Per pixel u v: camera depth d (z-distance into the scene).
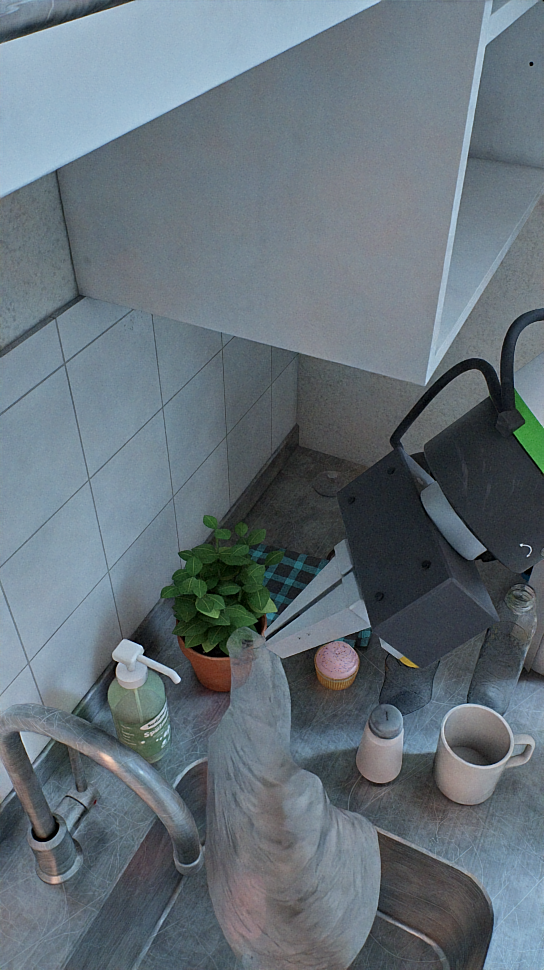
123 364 0.847
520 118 0.936
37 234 0.681
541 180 0.928
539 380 0.436
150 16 0.189
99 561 0.927
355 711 1.037
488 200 0.882
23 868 0.885
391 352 0.633
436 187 0.536
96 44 0.175
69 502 0.832
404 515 0.491
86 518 0.872
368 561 0.490
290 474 1.395
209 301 0.686
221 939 1.006
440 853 0.898
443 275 0.575
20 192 0.648
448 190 0.533
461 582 0.441
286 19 0.249
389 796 0.949
